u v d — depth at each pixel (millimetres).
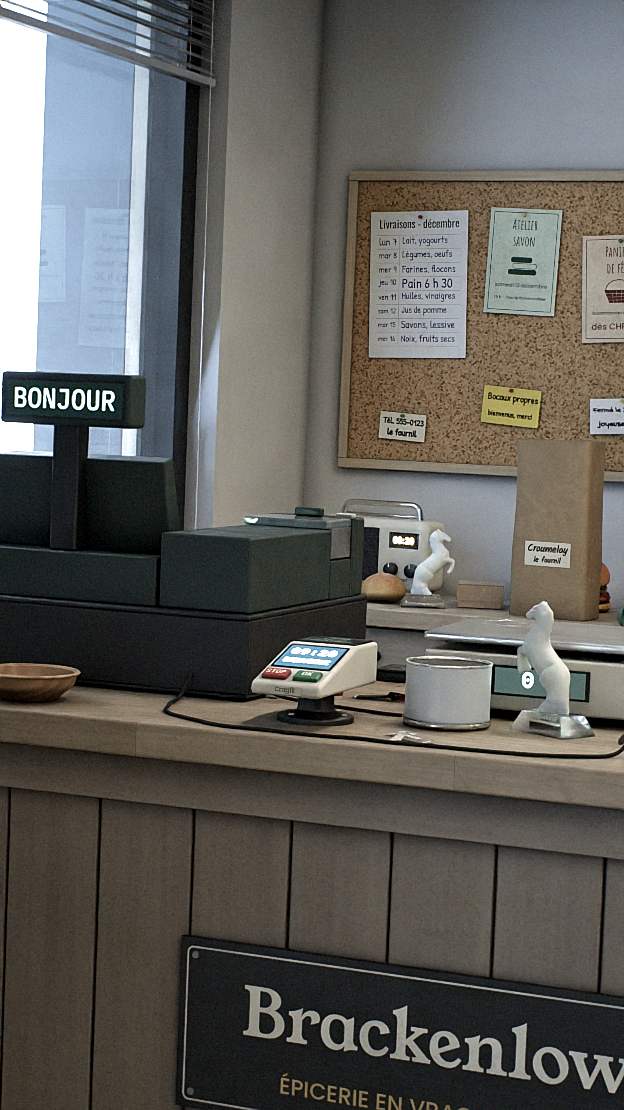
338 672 2553
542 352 4502
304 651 2602
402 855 2494
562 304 4482
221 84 4263
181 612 2764
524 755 2407
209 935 2589
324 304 4689
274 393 4551
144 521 2834
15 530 2911
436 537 4299
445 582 4618
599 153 4452
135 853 2621
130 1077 2638
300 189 4607
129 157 4107
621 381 4444
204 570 2760
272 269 4502
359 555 3073
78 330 4405
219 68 4263
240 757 2497
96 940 2654
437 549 4298
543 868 2433
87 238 4388
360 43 4631
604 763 2382
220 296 4286
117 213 4078
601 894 2411
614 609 4435
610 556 4483
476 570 4591
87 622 2814
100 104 4008
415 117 4593
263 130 4418
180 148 4236
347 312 4650
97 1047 2653
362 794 2487
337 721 2576
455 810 2447
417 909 2490
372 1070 2510
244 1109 2573
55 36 3701
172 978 2611
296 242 4606
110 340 4379
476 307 4550
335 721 2574
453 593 4613
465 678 2565
